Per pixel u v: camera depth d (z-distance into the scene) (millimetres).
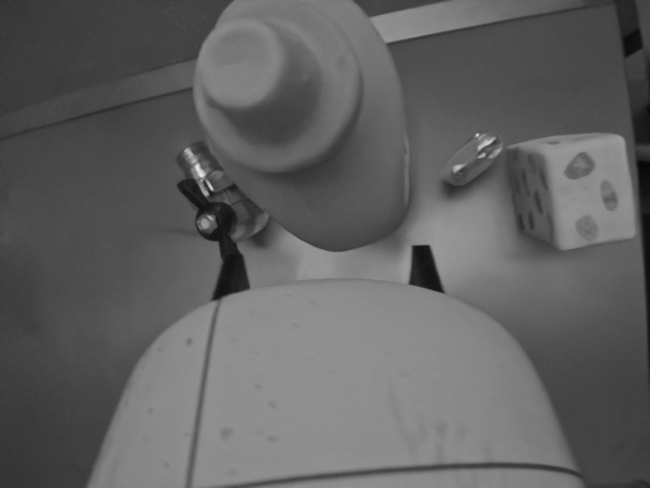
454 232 269
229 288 96
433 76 259
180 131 290
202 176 251
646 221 832
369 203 134
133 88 403
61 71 1220
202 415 56
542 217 206
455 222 268
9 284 333
